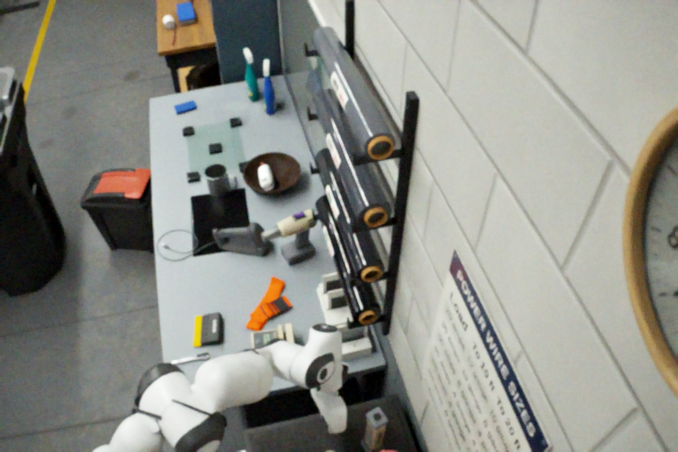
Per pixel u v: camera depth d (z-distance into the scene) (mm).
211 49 3371
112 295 3157
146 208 3040
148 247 3319
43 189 3148
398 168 1341
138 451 1007
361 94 1243
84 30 5364
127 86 4604
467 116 903
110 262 3322
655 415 549
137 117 4297
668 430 529
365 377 1952
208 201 2390
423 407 1518
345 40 1504
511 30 705
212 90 2949
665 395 529
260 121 2754
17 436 2561
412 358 1543
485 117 840
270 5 2768
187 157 2586
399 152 1218
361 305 1637
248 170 2434
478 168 904
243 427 2407
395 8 1121
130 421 1037
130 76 4710
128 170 3123
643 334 491
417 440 1652
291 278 2114
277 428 1637
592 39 547
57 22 5539
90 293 3167
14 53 5140
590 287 645
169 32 3416
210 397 1069
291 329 1879
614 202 570
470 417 1136
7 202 2686
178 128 2736
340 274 1742
